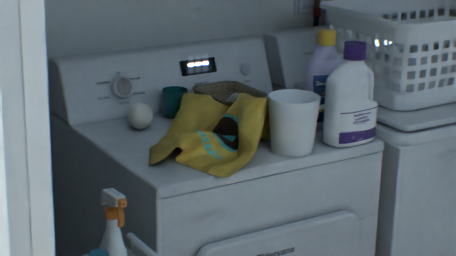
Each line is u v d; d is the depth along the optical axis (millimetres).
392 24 2423
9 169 1079
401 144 2418
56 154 2538
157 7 2746
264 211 2198
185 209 2068
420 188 2479
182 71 2608
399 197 2443
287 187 2216
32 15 1043
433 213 2537
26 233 1117
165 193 2019
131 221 2156
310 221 2254
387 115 2494
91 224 2385
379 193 2399
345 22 2612
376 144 2335
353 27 2587
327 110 2282
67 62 2439
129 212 2158
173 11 2780
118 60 2511
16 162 1082
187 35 2831
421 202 2497
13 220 1100
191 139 2153
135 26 2724
